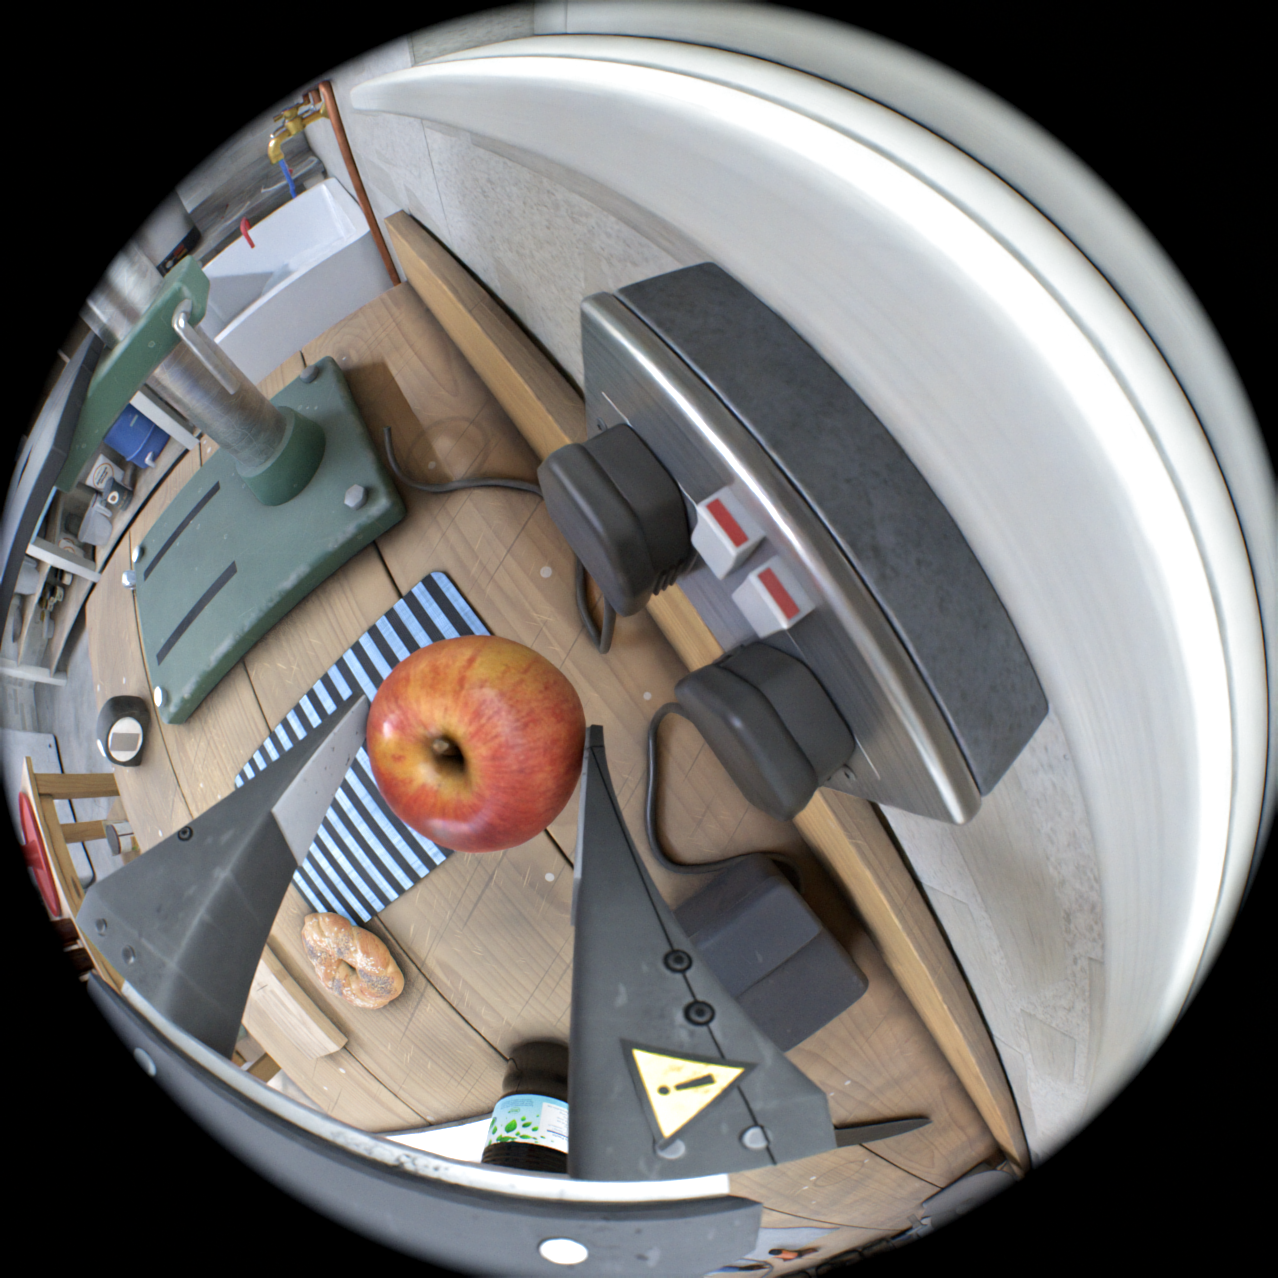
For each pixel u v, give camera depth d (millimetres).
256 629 286
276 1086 839
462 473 334
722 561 105
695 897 295
